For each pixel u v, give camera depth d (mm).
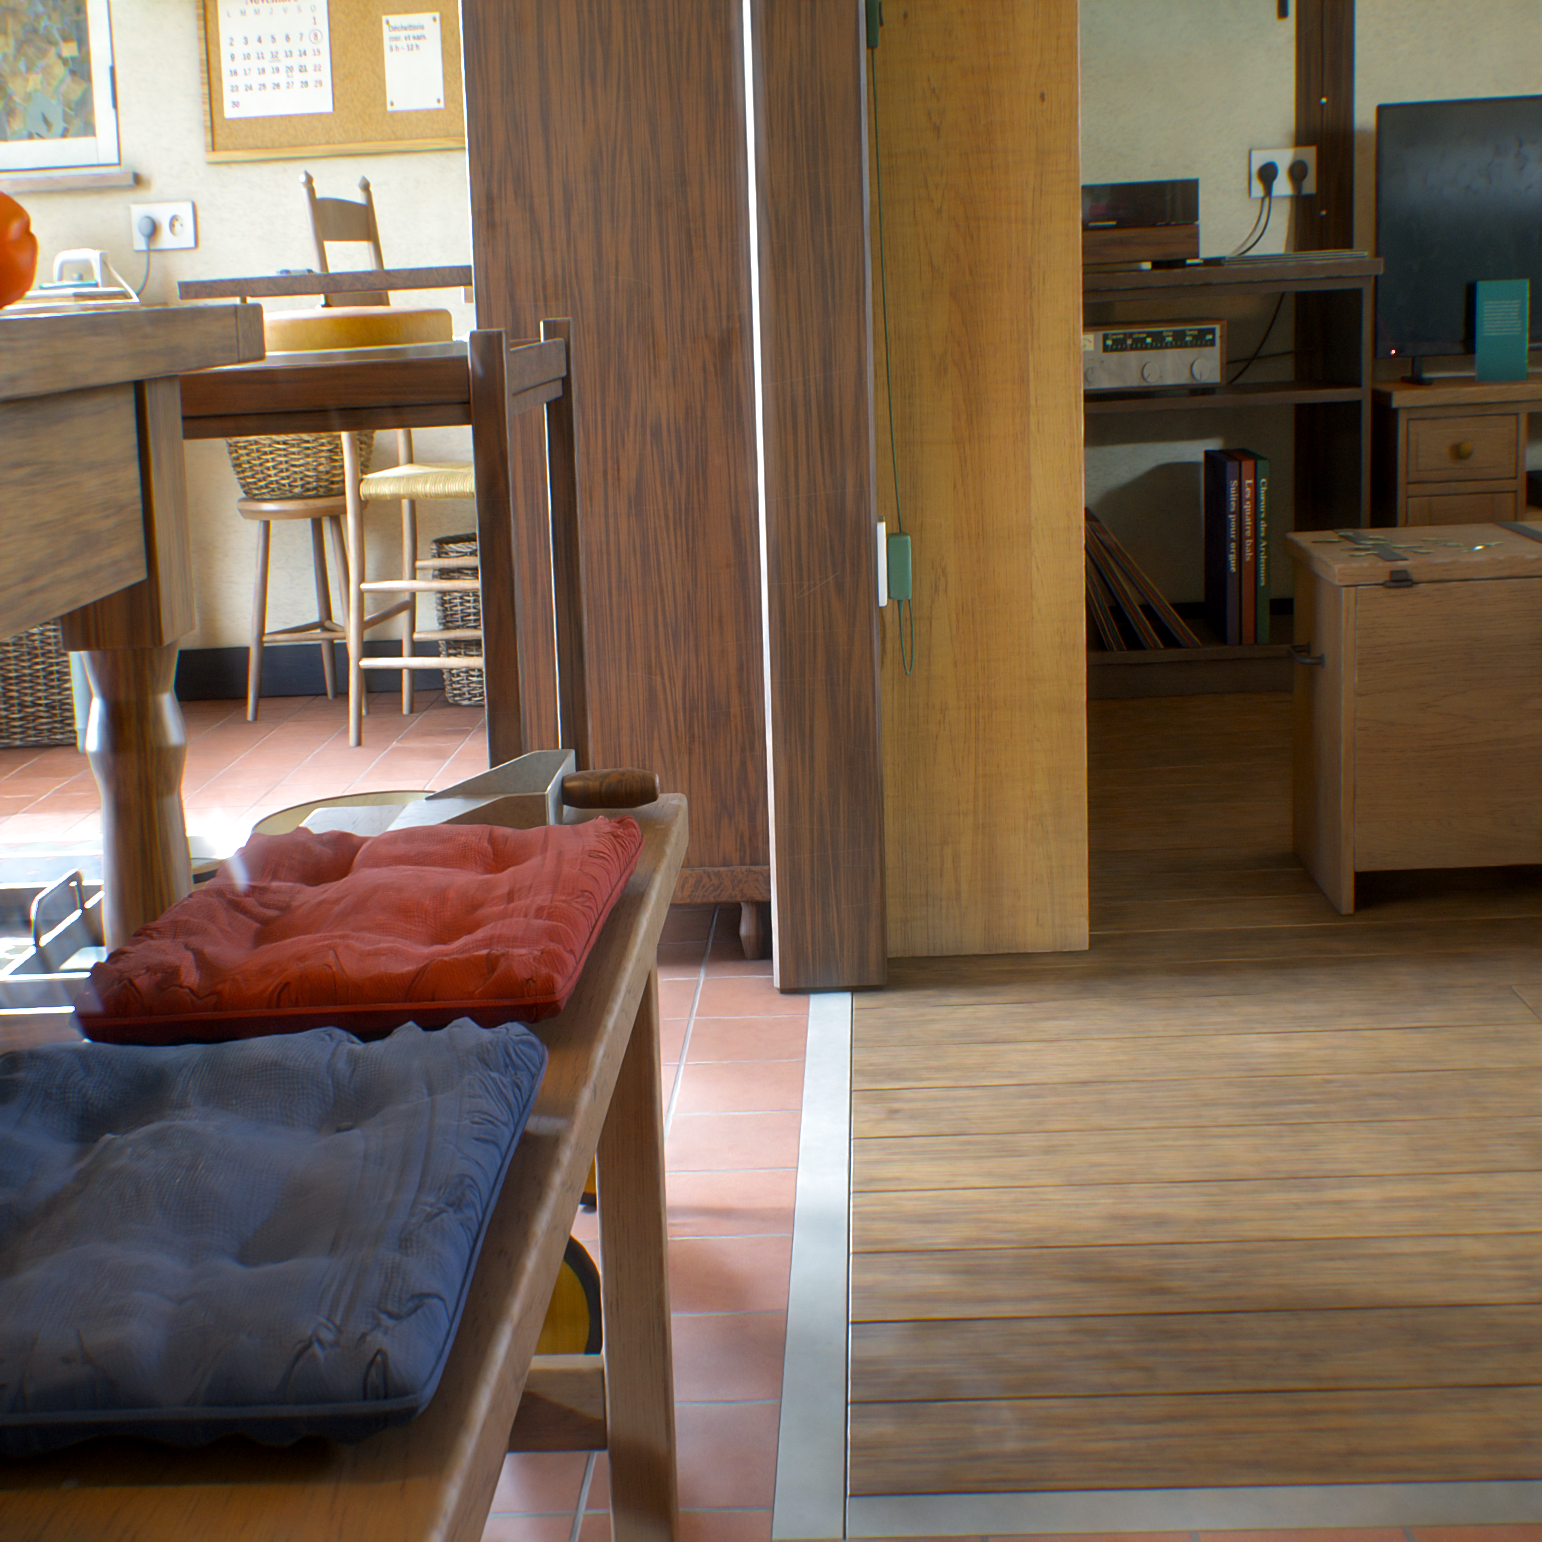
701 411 2973
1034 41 2879
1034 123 2893
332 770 4485
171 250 5217
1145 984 2895
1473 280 4782
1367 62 5016
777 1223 2230
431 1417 754
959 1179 2312
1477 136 4739
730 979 3011
